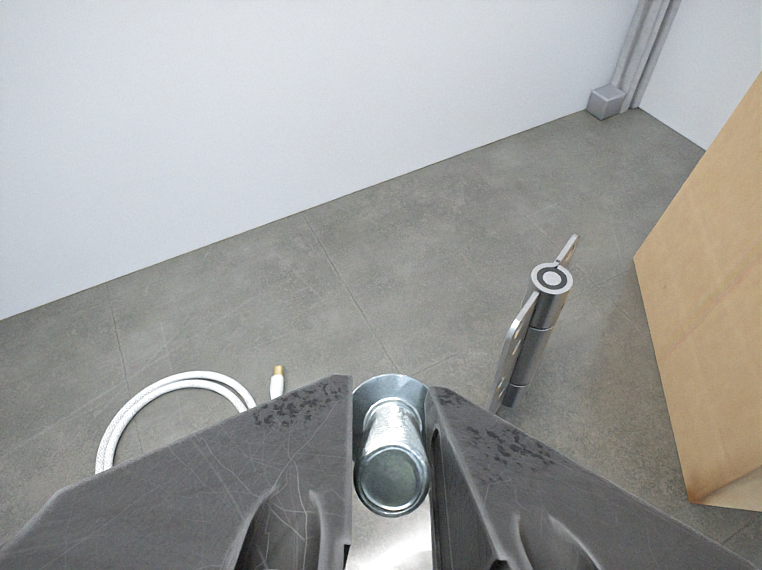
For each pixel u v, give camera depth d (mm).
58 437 381
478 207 521
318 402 86
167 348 427
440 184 545
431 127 528
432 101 505
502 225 503
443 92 503
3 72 326
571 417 376
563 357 407
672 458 354
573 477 73
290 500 59
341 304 449
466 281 460
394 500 74
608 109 598
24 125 352
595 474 75
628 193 525
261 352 421
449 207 522
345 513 57
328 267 477
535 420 375
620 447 360
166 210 452
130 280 476
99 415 391
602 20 534
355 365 410
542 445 82
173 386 398
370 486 74
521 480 70
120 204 427
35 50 325
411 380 114
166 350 426
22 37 318
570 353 409
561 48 535
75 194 403
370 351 418
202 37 366
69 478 361
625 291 446
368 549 325
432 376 401
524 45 509
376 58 442
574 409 379
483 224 505
